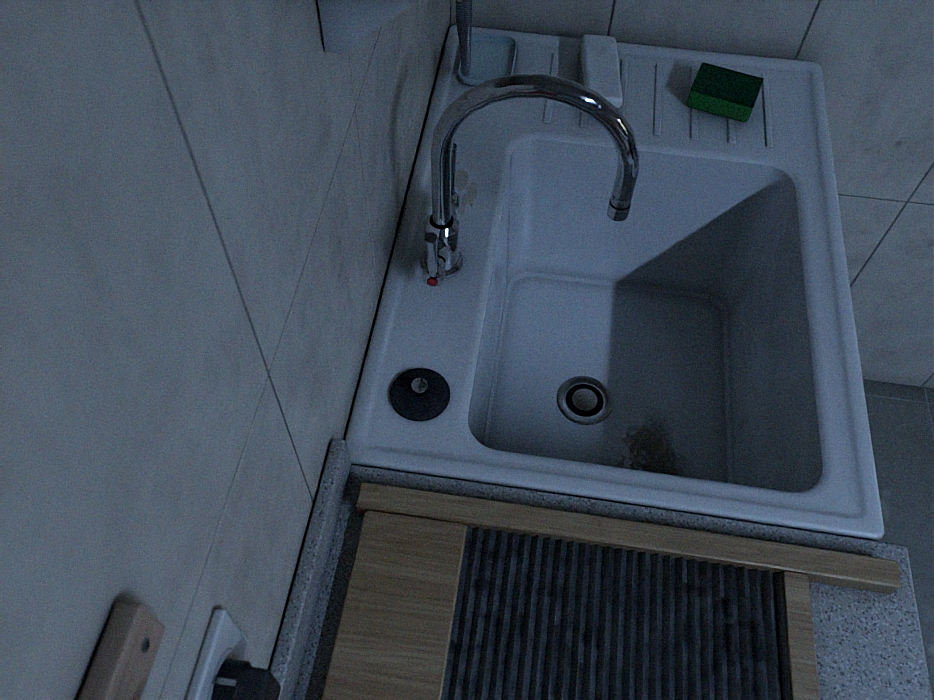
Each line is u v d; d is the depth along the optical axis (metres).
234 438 0.574
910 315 1.840
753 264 1.330
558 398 1.337
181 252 0.448
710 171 1.240
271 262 0.604
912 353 1.951
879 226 1.634
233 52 0.485
